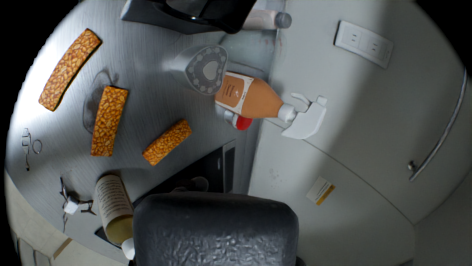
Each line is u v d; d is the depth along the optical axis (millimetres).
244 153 600
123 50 110
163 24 113
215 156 458
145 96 195
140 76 164
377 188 305
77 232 169
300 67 284
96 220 215
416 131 167
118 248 307
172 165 345
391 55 125
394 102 180
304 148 416
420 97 124
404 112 173
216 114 360
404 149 208
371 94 211
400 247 294
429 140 146
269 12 163
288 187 553
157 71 181
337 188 403
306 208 544
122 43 100
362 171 319
